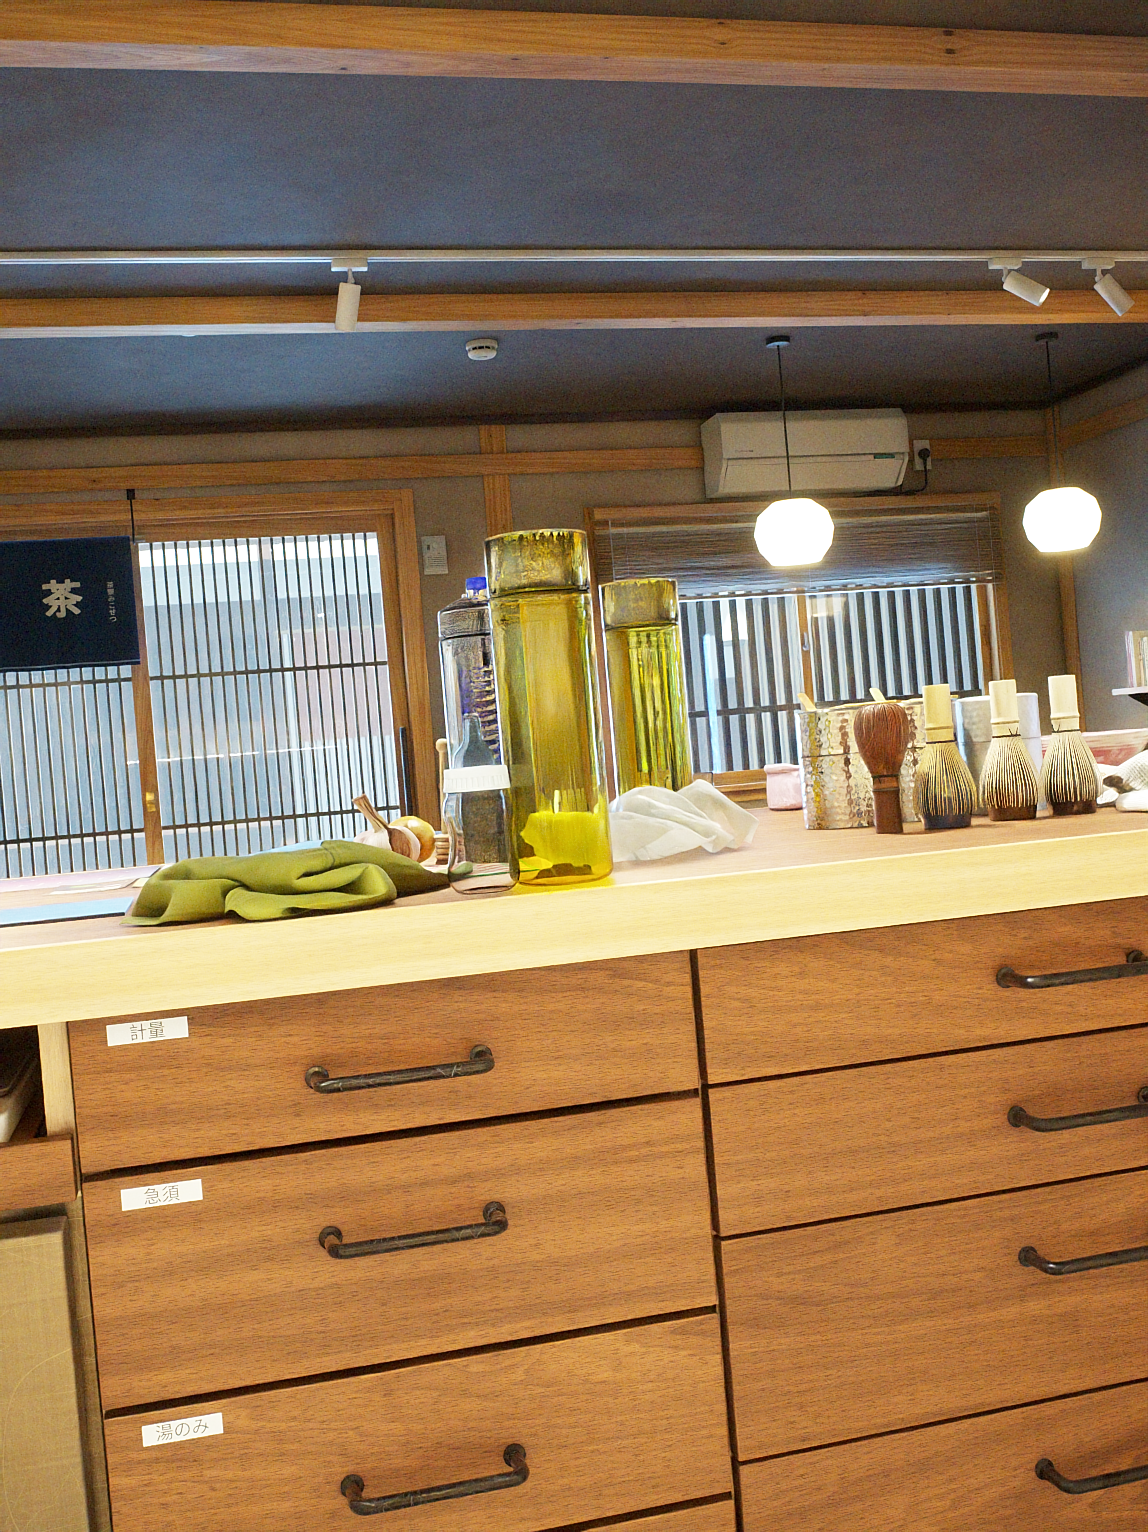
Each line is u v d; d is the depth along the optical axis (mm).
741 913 1032
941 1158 1107
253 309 4134
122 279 3908
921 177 3654
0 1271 952
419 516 5745
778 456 5859
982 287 4625
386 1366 1018
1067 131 3436
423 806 5725
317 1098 1001
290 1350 994
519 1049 1034
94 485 5450
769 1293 1074
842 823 1425
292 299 4160
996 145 3487
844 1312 1087
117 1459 967
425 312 4247
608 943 1010
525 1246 1033
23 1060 1141
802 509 4920
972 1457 1109
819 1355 1082
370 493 5697
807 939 1085
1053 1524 1124
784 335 4995
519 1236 1032
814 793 1439
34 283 3879
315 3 2590
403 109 3040
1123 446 5882
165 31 2532
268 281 4023
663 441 5980
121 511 5481
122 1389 969
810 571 6065
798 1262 1080
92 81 2804
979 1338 1112
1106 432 5972
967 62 2886
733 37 2773
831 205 3799
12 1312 954
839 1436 1085
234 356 4704
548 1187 1037
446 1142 1021
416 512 5743
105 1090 969
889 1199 1097
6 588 5306
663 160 3418
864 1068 1094
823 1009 1087
